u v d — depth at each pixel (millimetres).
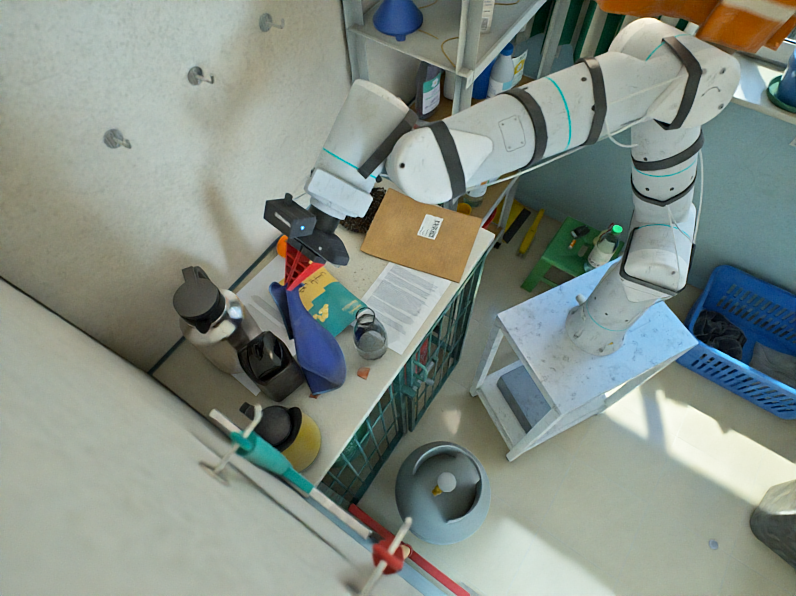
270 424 849
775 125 1496
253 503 421
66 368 374
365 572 546
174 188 898
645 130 773
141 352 1048
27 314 513
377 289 1200
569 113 616
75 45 638
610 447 1864
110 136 739
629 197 2029
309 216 705
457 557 1700
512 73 1324
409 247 1254
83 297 849
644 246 930
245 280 1225
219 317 923
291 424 868
